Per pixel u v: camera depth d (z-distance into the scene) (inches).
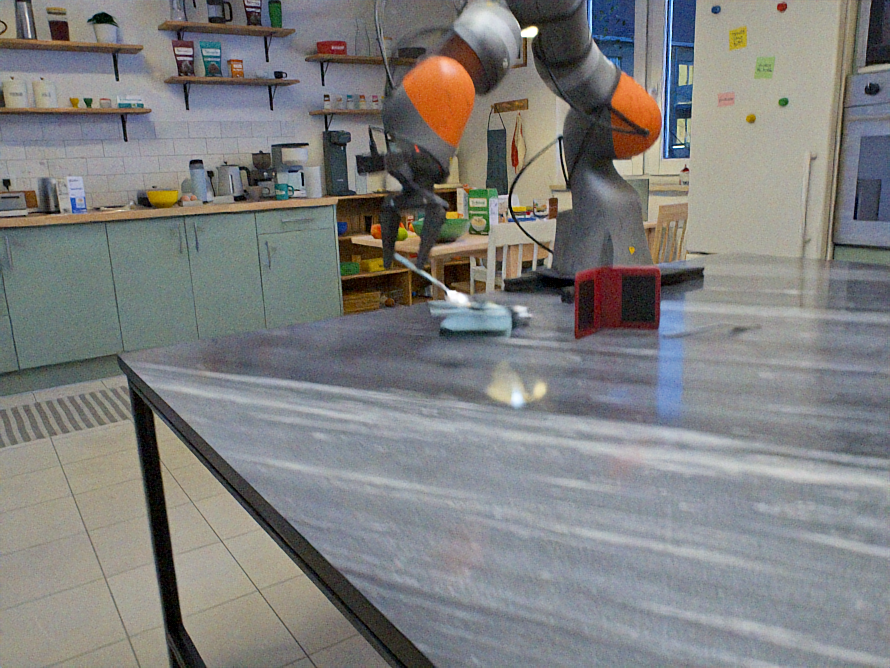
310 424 37.08
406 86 49.18
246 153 185.02
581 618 20.74
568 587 22.25
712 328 53.69
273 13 177.46
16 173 158.03
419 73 48.95
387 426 36.38
